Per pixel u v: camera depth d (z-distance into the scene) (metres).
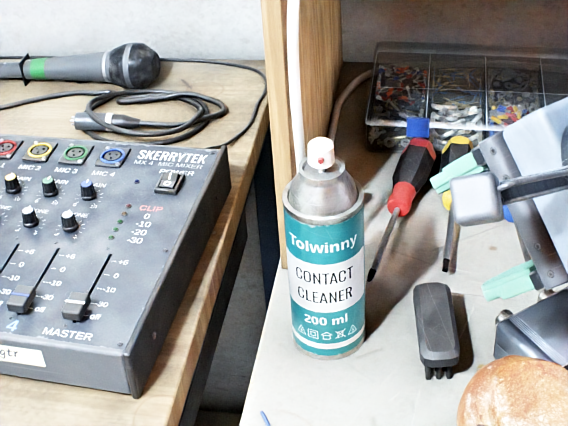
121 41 1.197
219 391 1.545
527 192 0.522
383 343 0.800
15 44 1.225
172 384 0.782
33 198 0.907
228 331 1.462
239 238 1.212
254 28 1.157
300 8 0.820
